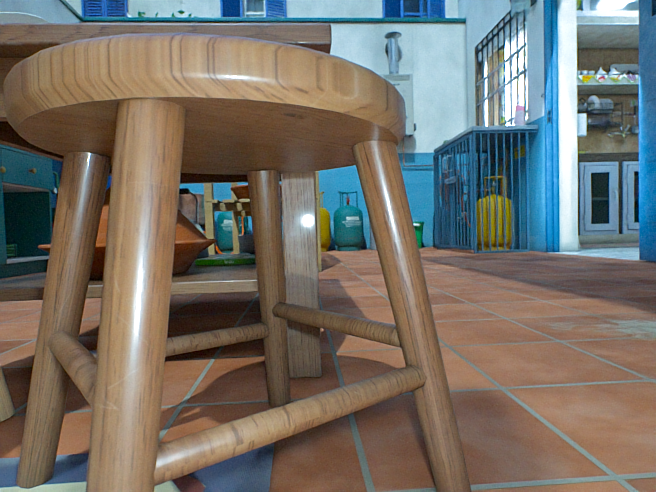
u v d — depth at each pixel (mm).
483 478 355
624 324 871
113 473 181
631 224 4194
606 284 1444
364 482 354
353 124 266
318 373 610
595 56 4653
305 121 257
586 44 4539
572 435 422
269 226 454
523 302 1154
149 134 207
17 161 2412
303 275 604
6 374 666
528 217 3268
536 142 3268
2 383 495
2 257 2266
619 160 4189
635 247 3462
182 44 201
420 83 4539
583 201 4163
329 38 568
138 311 194
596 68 4659
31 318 1131
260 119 250
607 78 4320
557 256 2748
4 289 596
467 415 474
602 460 376
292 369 608
